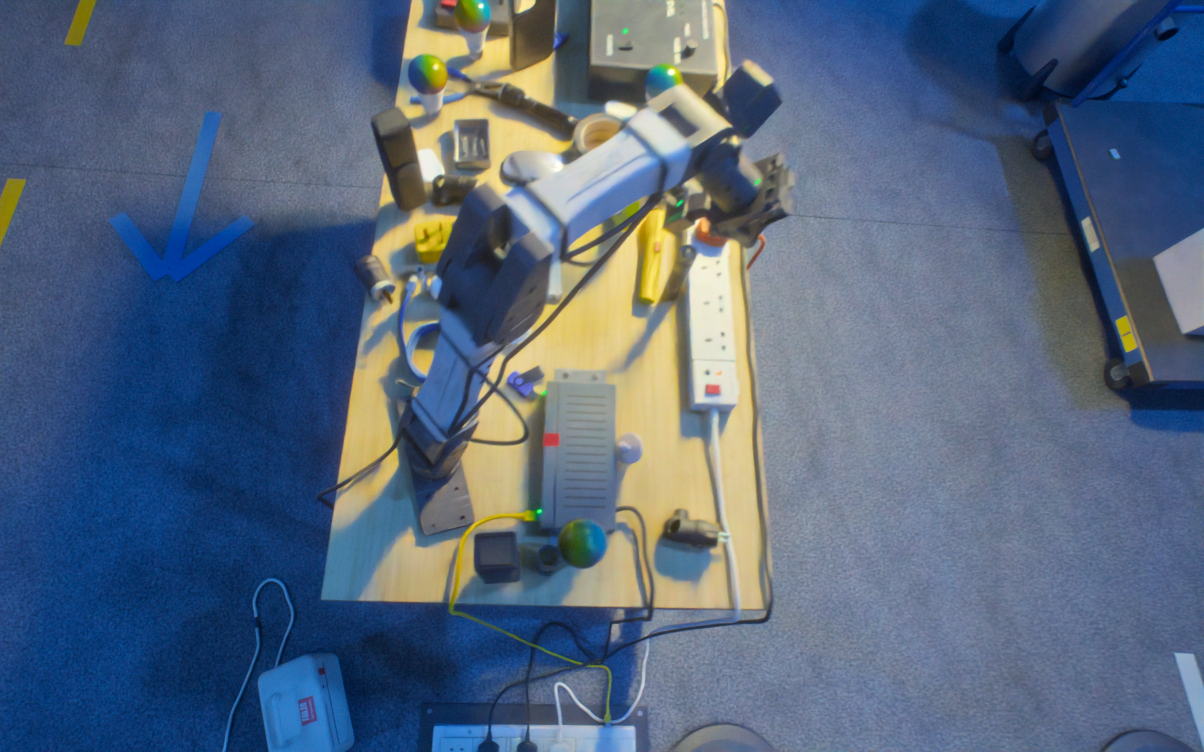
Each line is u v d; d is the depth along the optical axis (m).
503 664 1.617
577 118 1.172
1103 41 2.172
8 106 2.060
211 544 1.657
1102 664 1.739
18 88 2.086
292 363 1.843
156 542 1.648
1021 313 2.108
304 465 1.747
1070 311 2.127
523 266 0.553
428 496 0.916
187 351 1.830
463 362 0.675
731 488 0.957
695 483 0.955
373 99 2.190
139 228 1.951
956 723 1.656
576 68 1.213
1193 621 1.801
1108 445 1.968
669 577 0.905
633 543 0.917
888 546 1.802
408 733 1.547
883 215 2.199
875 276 2.110
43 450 1.704
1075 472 1.928
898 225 2.190
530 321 0.640
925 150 2.316
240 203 2.009
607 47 1.124
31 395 1.751
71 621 1.571
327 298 1.922
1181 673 1.747
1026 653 1.732
